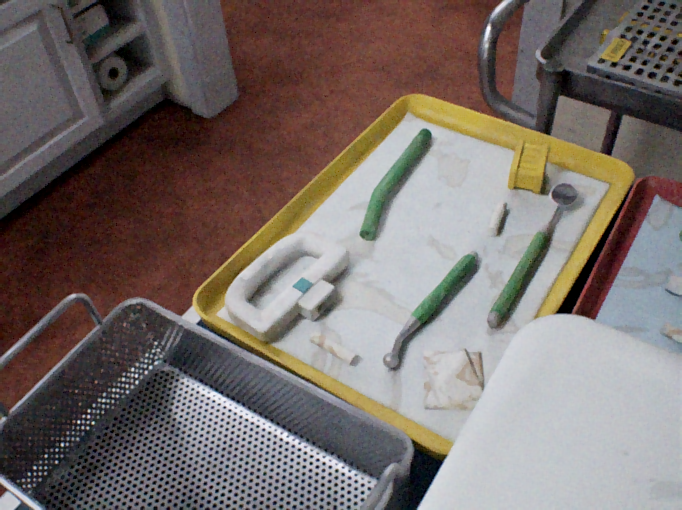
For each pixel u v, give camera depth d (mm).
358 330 514
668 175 1392
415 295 534
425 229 582
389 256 564
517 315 514
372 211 582
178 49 2044
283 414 456
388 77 2295
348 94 2240
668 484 291
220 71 2143
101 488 444
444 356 487
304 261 566
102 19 1986
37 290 1729
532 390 327
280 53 2446
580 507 287
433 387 470
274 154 2047
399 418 462
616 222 551
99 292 1711
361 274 552
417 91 2228
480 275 544
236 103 2246
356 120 2139
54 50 1775
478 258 556
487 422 315
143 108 2232
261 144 2085
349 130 2105
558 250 556
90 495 441
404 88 2244
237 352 421
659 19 808
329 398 393
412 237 577
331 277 542
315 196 615
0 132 1726
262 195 1924
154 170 2032
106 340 448
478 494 293
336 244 553
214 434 467
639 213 581
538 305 519
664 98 700
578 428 312
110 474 447
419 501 425
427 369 480
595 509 286
